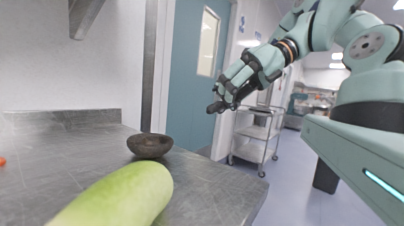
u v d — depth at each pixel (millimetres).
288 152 3419
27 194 234
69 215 120
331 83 7642
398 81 355
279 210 1638
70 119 513
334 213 1695
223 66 2024
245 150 2622
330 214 1672
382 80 367
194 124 1810
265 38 2807
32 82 443
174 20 1297
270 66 352
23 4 403
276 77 362
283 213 1603
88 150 390
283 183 2162
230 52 1968
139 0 625
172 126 1536
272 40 818
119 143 454
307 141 467
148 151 352
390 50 375
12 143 378
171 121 1511
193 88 1664
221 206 258
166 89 1276
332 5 332
